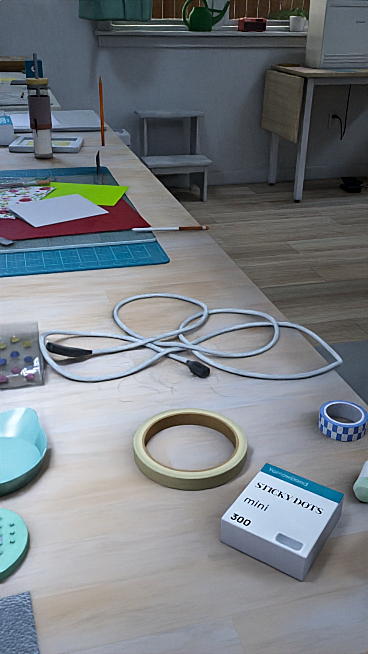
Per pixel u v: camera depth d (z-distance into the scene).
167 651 0.362
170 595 0.396
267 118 4.004
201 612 0.386
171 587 0.401
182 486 0.479
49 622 0.378
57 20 3.568
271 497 0.444
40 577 0.407
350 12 3.632
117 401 0.587
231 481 0.491
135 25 3.778
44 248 0.932
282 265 2.951
